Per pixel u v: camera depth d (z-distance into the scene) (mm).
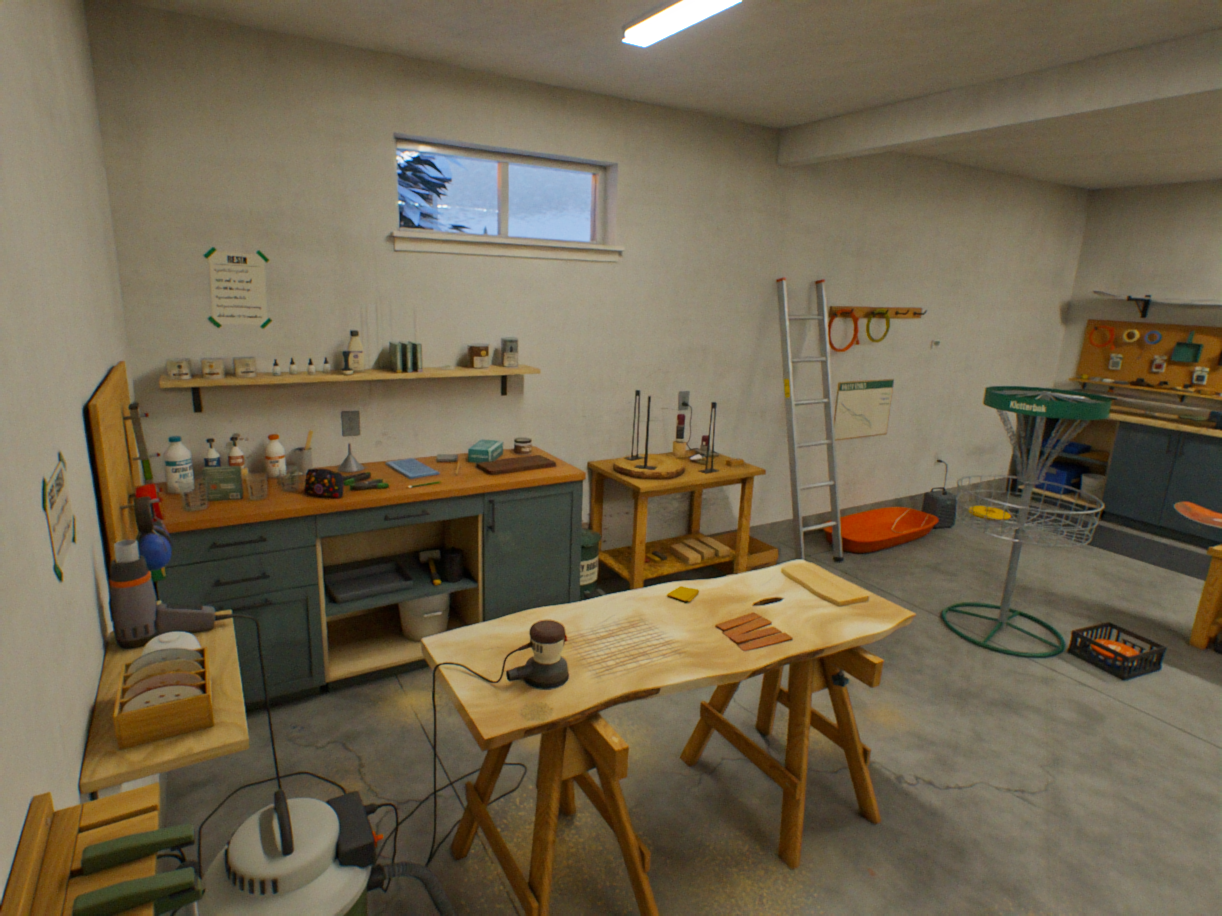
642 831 2327
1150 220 5731
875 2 2297
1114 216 5949
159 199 2728
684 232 4013
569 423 3913
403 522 2957
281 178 2923
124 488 1884
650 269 3953
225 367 2977
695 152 3928
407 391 3402
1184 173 5137
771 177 4244
